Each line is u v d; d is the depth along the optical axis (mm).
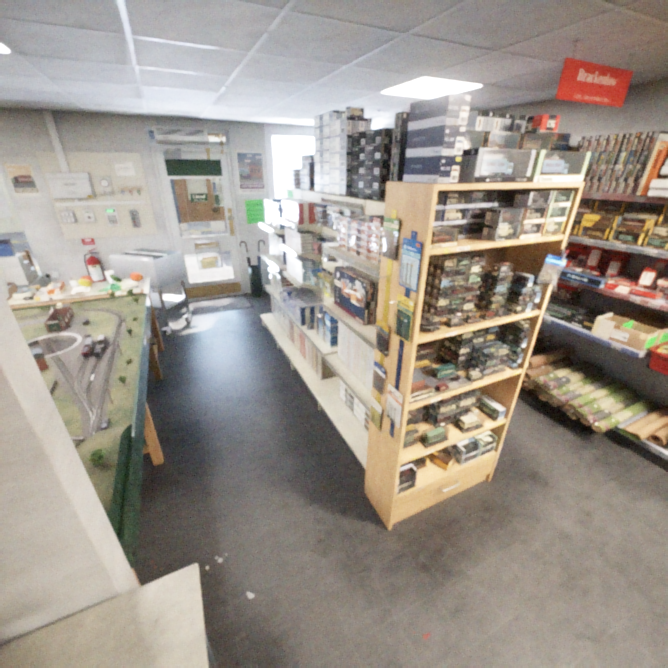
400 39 1644
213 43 1705
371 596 1591
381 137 2098
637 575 1678
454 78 2335
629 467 2290
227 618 1511
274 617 1515
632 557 1756
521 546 1805
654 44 1694
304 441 2498
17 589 771
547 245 1548
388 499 1812
